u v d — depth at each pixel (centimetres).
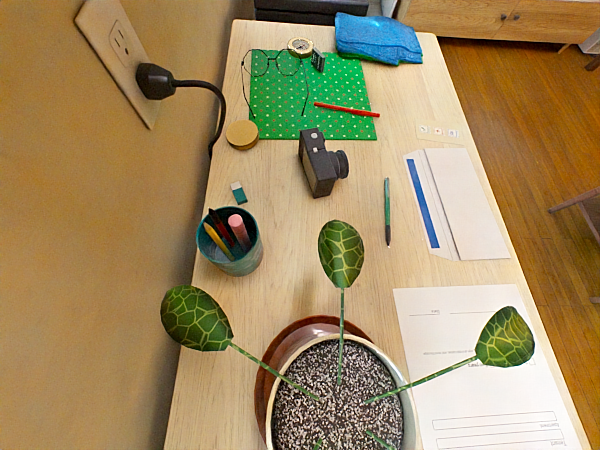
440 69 63.6
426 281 41.2
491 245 44.3
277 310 37.7
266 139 50.6
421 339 37.5
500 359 22.7
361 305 38.9
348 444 22.7
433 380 35.4
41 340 17.0
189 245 42.7
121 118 24.7
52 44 17.5
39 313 16.8
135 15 26.9
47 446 17.7
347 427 23.1
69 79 18.8
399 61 63.2
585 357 108.4
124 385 25.9
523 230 131.4
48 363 17.5
